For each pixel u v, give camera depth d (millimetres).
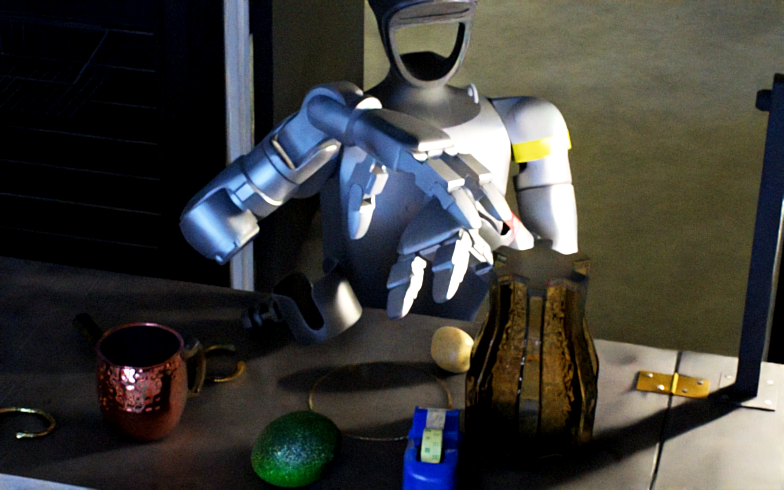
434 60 2184
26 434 1938
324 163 1995
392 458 1923
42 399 2007
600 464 1918
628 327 3969
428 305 2275
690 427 1976
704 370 2071
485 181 1913
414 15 2107
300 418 1841
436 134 1914
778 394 2032
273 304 2104
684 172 4588
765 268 1947
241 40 3647
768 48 5245
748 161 4643
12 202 3858
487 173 1912
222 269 3816
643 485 1888
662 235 4314
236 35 3635
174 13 3590
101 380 1910
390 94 2193
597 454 1933
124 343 1967
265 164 1980
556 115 2239
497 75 5067
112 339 1952
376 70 5086
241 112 3721
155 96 3661
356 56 4726
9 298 2185
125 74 3654
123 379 1893
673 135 4764
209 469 1903
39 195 3853
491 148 2212
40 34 3659
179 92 3667
